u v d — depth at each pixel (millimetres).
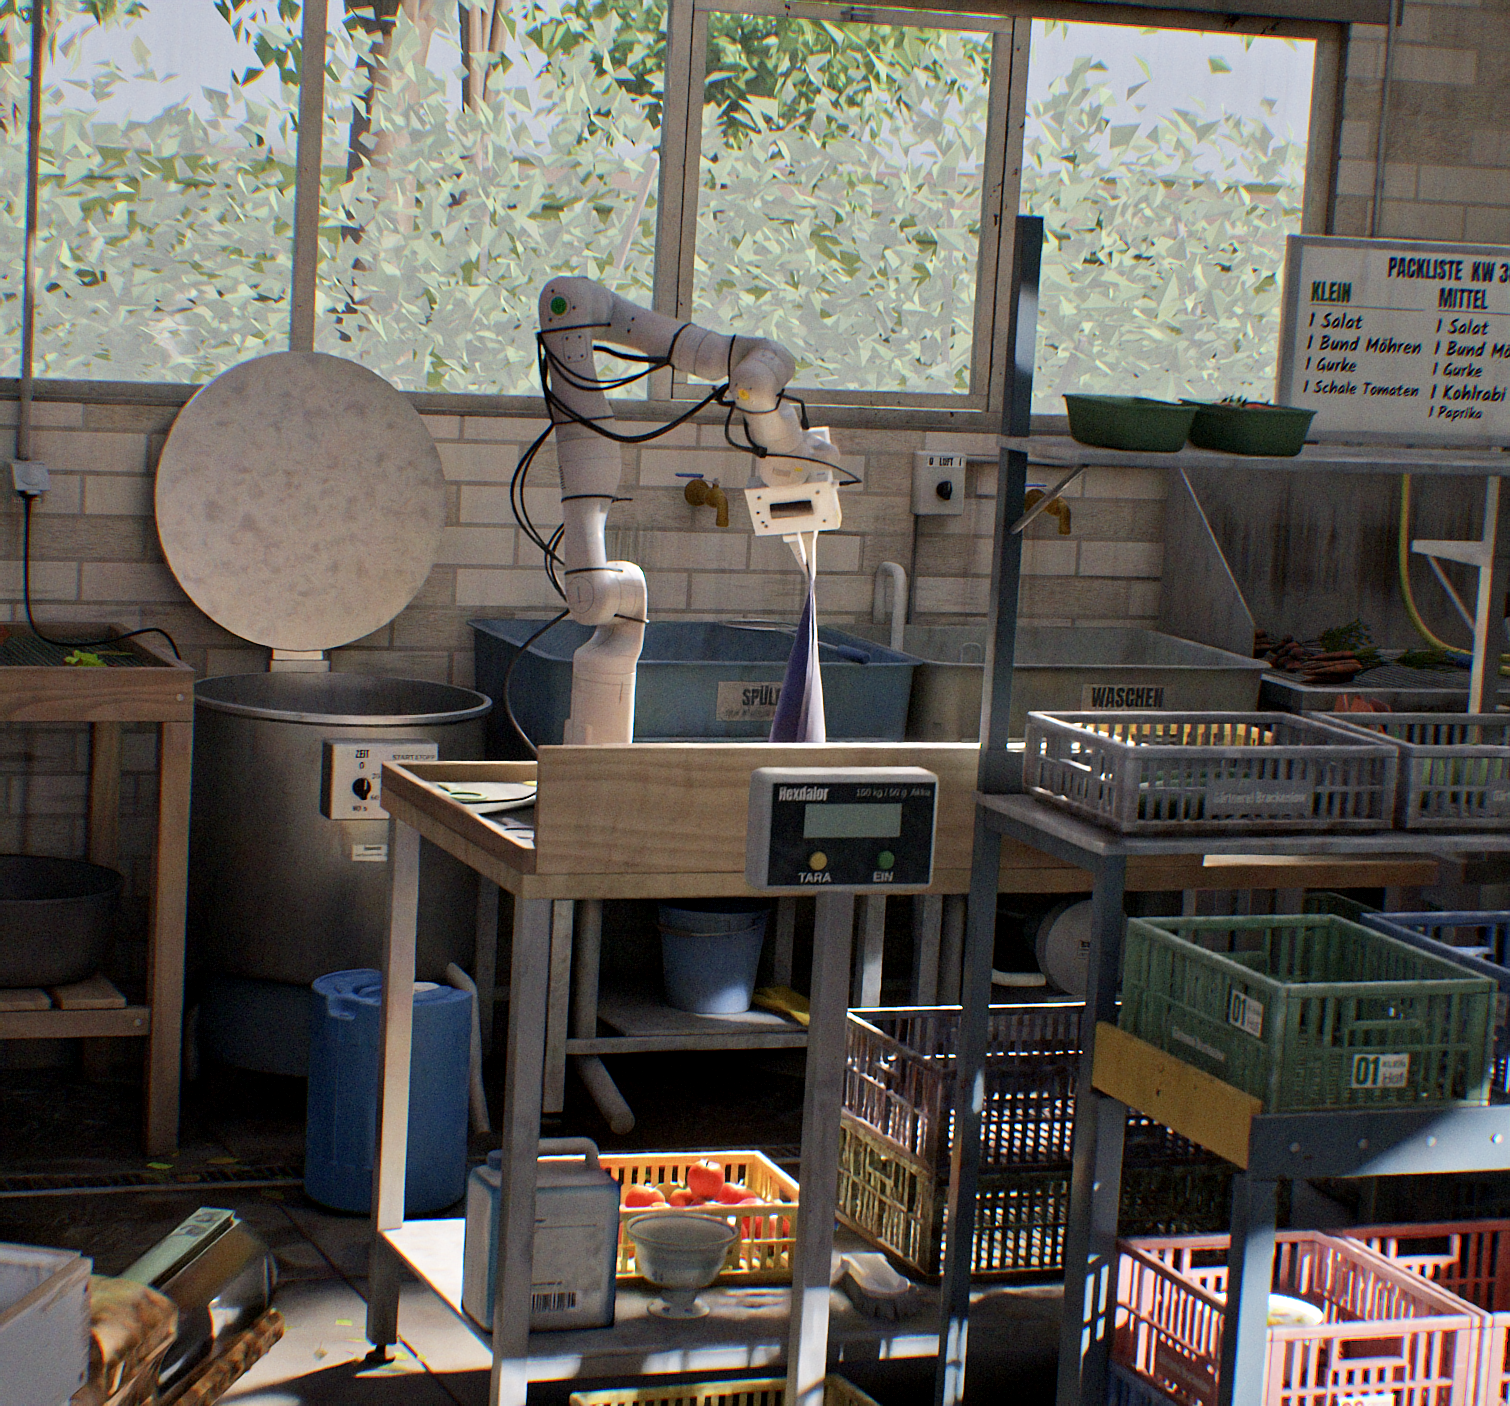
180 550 7346
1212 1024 4660
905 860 4836
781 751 5181
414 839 5686
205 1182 6730
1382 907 8559
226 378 7360
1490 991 4612
